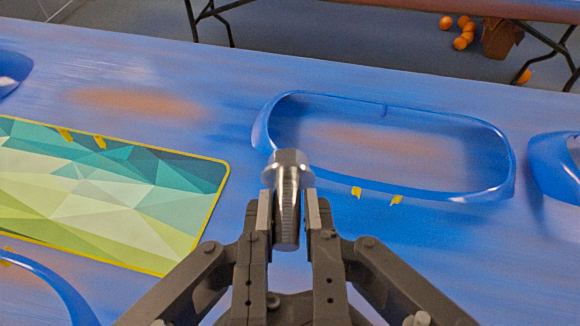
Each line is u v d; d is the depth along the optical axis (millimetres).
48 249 485
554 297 448
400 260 143
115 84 700
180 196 536
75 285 455
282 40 2128
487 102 672
